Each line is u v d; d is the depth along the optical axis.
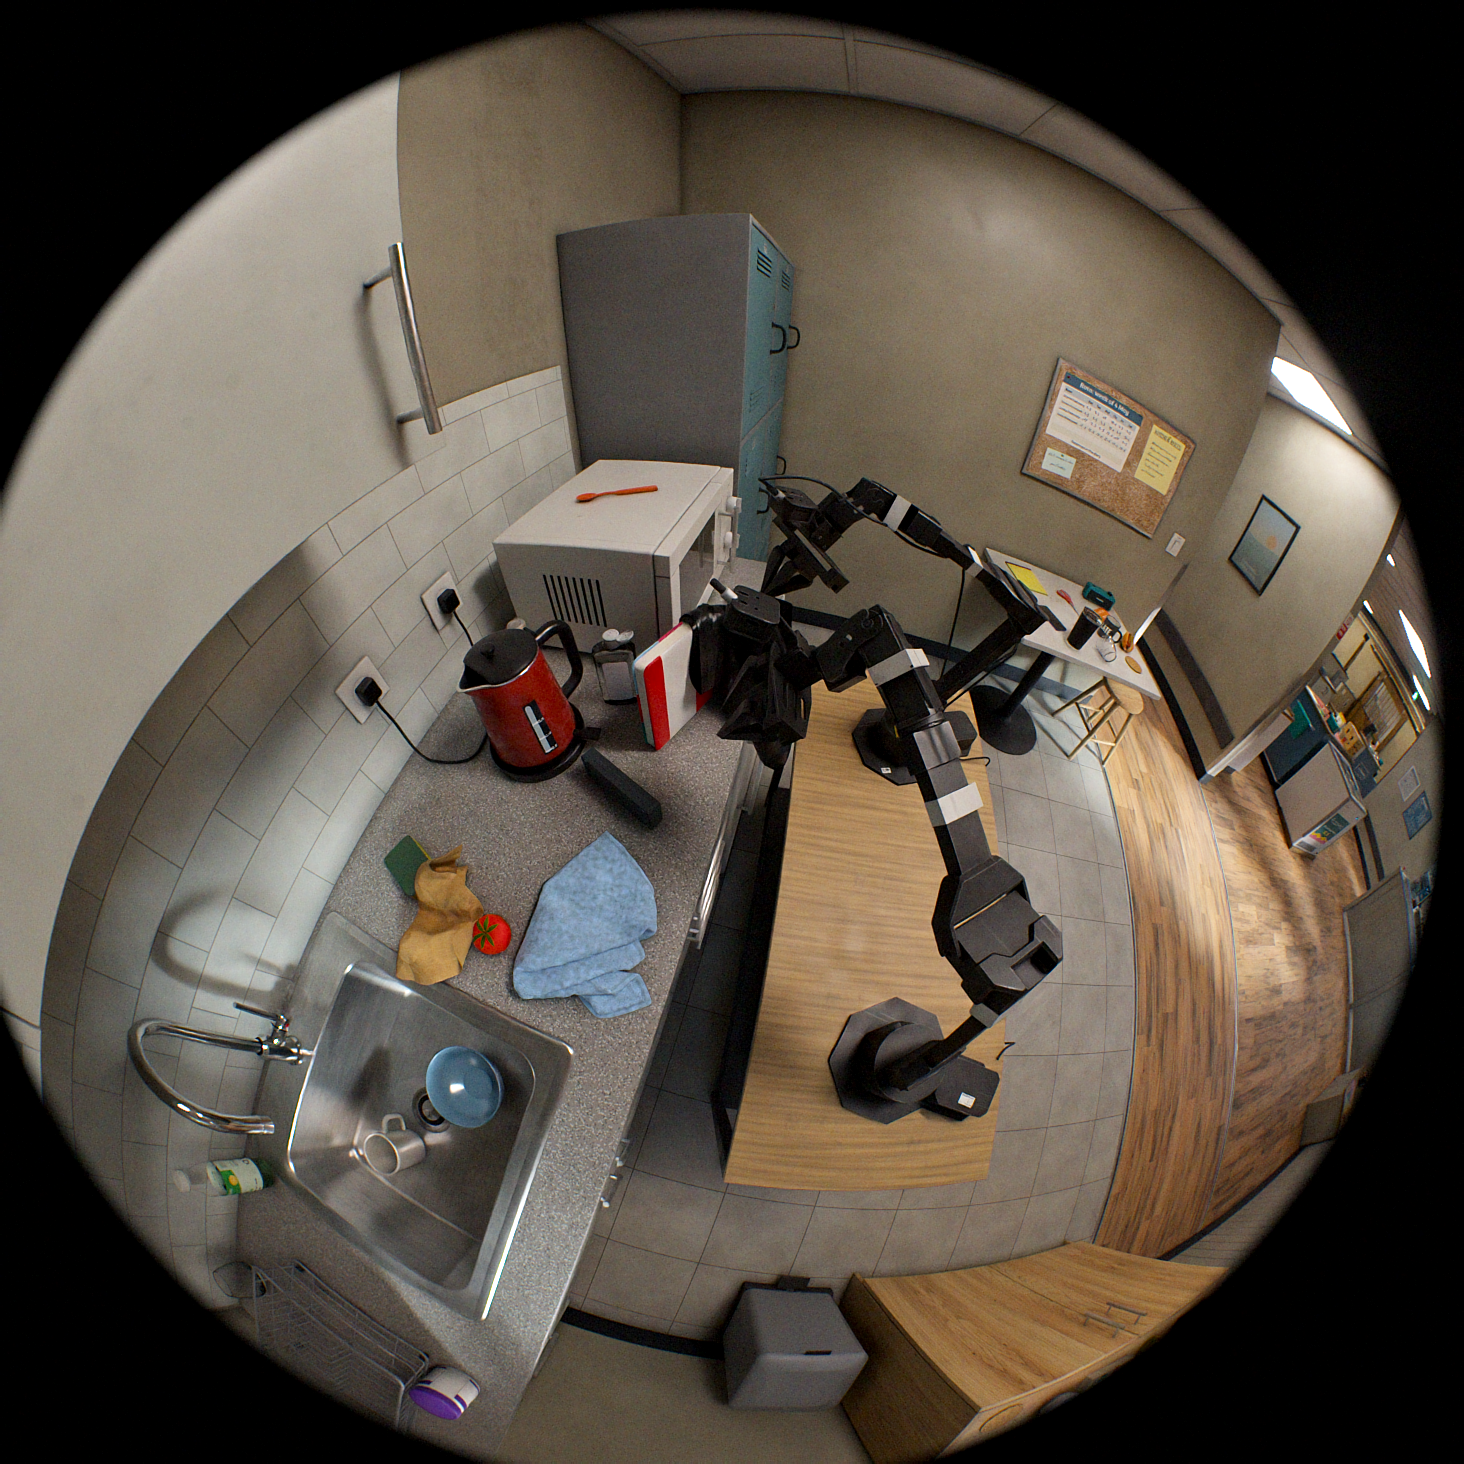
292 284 0.076
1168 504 0.982
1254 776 1.726
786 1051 0.572
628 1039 0.484
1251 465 0.826
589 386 0.829
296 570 0.400
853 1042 0.567
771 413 1.205
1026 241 0.482
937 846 0.769
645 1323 0.563
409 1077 0.536
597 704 0.806
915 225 0.627
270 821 0.438
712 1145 1.001
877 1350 0.303
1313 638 0.658
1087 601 1.454
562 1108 0.424
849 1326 0.463
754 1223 0.829
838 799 0.832
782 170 0.559
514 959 0.539
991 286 0.720
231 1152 0.216
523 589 0.764
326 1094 0.406
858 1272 0.670
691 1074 1.141
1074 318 0.649
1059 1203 0.654
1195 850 1.453
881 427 1.385
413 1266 0.229
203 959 0.298
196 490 0.105
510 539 0.681
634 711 0.796
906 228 0.651
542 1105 0.423
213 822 0.337
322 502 0.203
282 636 0.410
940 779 0.336
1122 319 0.520
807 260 0.887
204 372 0.065
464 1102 0.516
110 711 0.086
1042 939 0.275
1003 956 0.274
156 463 0.068
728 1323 0.551
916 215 0.587
